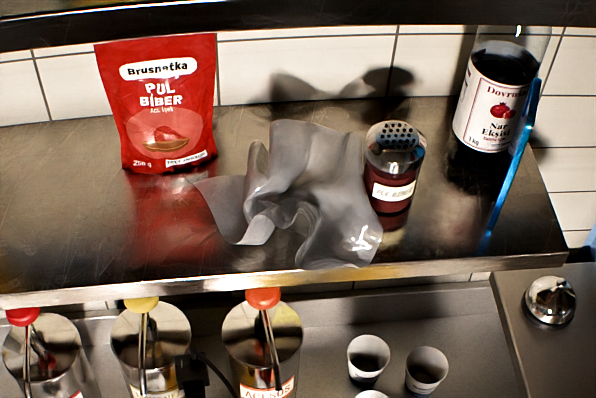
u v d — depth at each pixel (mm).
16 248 805
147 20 473
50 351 1103
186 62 741
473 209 845
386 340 1361
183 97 766
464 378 1329
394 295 1303
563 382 1103
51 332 1119
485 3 486
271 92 900
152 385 1145
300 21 488
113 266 796
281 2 473
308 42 839
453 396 1311
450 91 925
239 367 1133
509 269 839
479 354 1352
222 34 816
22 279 786
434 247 818
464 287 1311
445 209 844
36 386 1099
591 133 1012
